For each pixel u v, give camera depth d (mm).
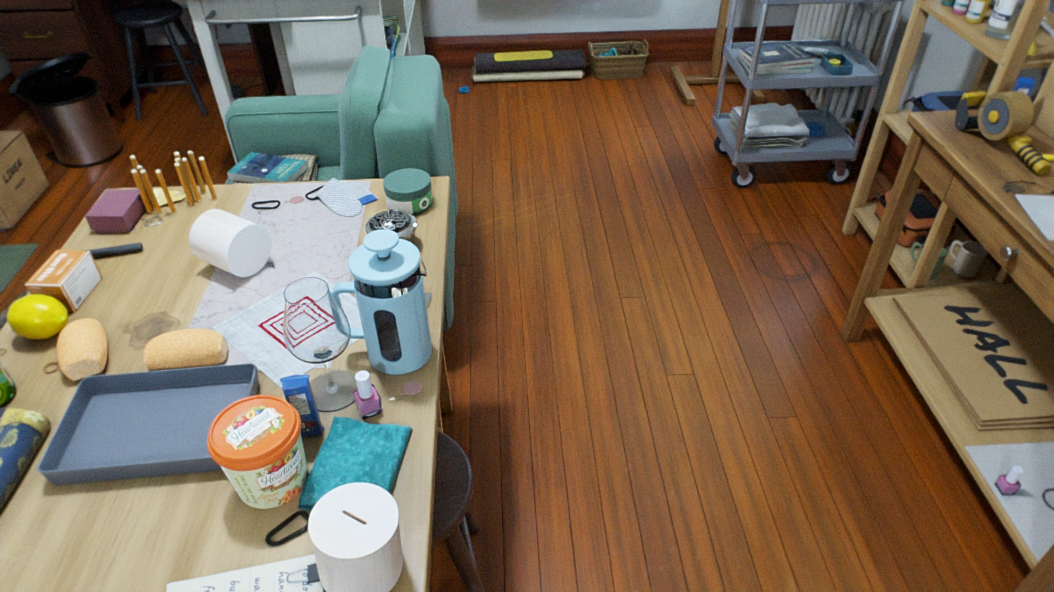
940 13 2074
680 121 3419
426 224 1469
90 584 885
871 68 2727
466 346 2271
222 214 1325
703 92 3659
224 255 1280
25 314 1171
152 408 1096
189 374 1121
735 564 1700
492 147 3249
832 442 1968
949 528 1767
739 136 2781
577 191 2958
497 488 1869
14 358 1188
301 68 2465
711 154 3177
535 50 3876
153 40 3757
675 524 1782
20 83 3022
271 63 3476
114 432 1061
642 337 2293
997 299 2098
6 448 988
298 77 2485
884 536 1751
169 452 1032
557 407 2080
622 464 1921
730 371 2176
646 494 1849
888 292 2165
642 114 3480
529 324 2346
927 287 2181
